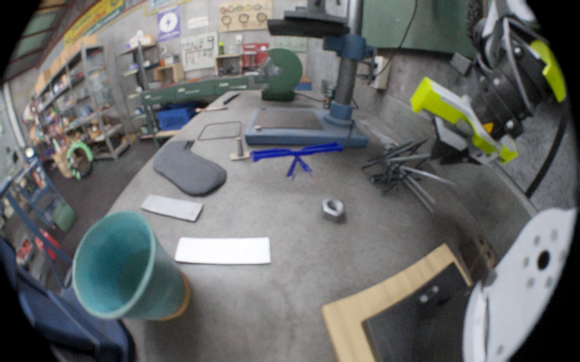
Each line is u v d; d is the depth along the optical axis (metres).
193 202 0.227
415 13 0.225
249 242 0.178
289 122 0.389
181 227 0.191
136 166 1.688
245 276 0.150
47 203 0.846
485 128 0.082
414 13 0.218
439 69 0.251
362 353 0.075
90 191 1.240
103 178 1.455
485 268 0.088
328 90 0.537
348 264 0.161
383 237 0.186
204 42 1.726
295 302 0.130
